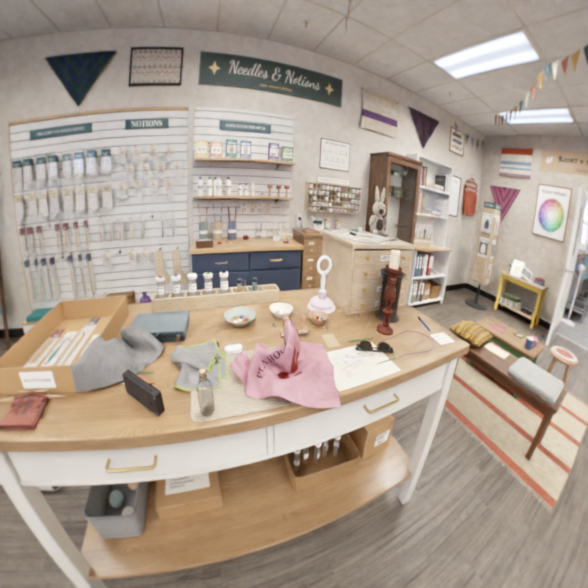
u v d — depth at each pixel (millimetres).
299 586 843
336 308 1196
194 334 882
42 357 581
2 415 364
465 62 2126
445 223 3919
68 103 1721
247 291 1155
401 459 1235
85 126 1851
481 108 3099
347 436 1276
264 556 949
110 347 619
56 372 480
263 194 2720
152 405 523
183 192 2488
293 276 2745
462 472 1335
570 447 1289
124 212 2267
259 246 2512
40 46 1410
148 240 2451
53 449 379
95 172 1971
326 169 3099
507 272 3758
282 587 834
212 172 2561
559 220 2997
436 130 3658
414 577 848
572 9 910
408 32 1949
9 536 602
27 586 498
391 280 952
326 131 2965
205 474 1008
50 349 628
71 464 439
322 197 3105
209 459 602
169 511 840
